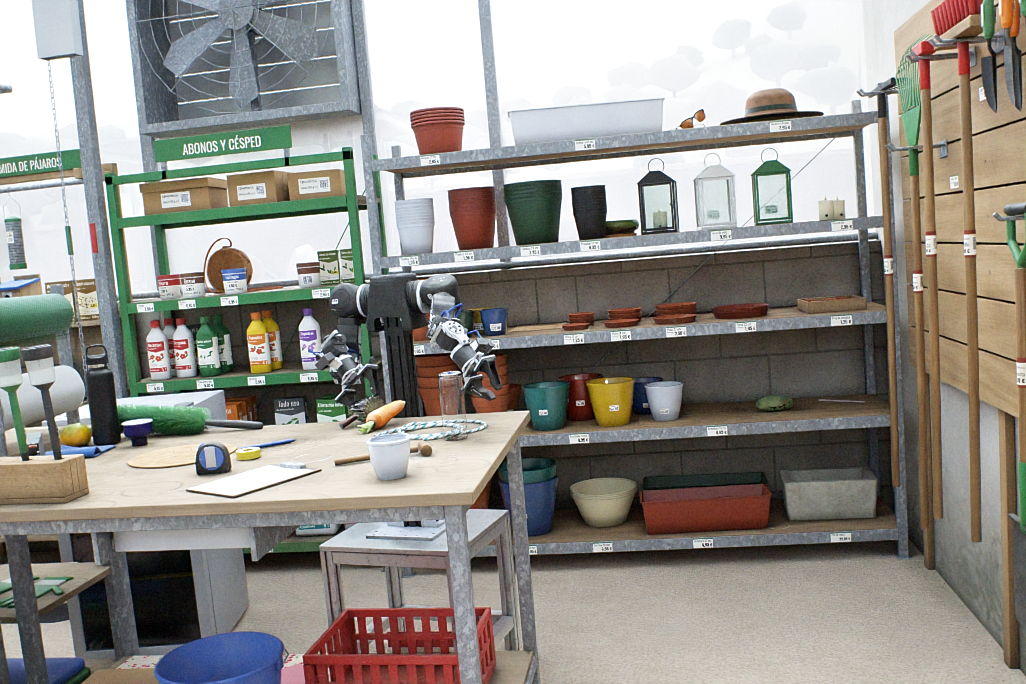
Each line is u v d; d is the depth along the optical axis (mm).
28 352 1886
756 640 2969
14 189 4132
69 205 4519
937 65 2849
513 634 2994
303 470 2016
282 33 4174
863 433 4019
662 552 3889
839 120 3429
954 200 2790
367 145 3684
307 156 3804
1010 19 2014
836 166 4013
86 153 3922
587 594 3492
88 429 2573
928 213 2598
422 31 4198
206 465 2072
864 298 3578
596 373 4018
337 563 2760
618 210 4162
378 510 1804
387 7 4207
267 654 2179
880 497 3977
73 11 3744
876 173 3914
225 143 3842
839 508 3717
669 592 3441
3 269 4604
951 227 2837
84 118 3907
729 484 3875
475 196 3826
